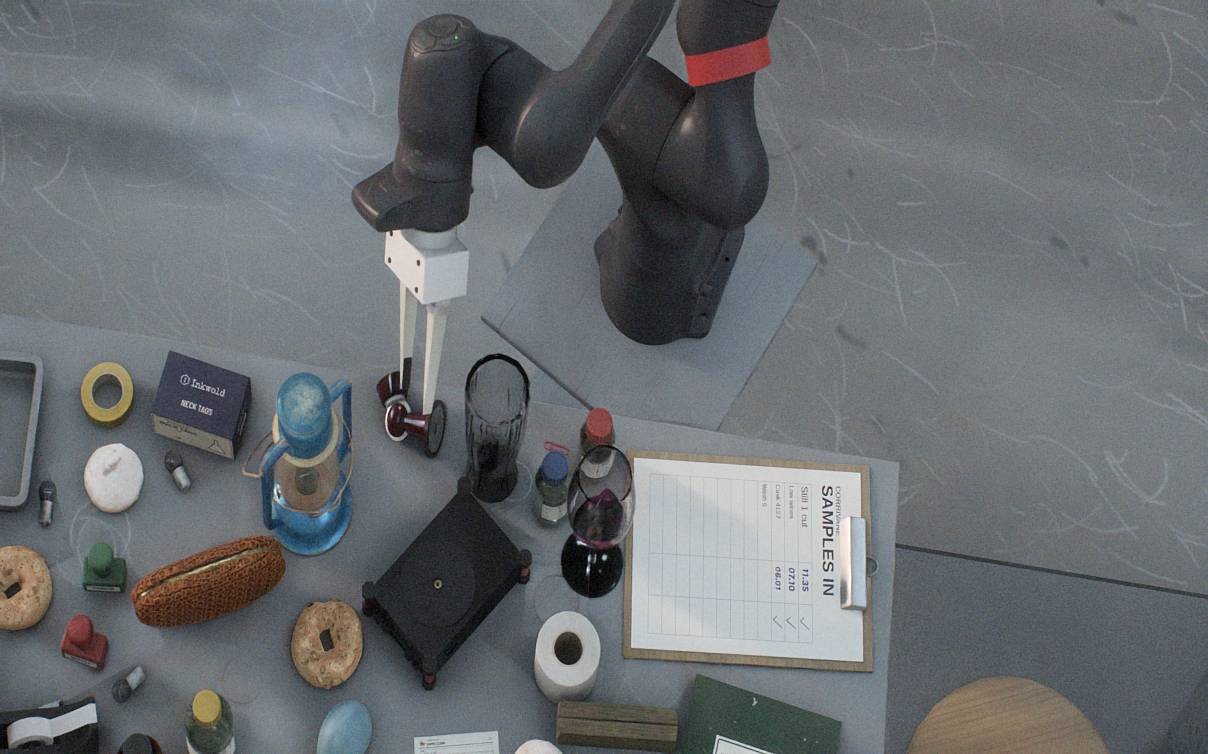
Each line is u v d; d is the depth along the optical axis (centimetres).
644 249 340.1
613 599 330.0
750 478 336.5
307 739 320.9
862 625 330.5
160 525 329.3
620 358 354.5
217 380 331.3
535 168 283.0
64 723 313.9
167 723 320.3
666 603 329.7
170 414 329.2
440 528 326.2
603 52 284.8
